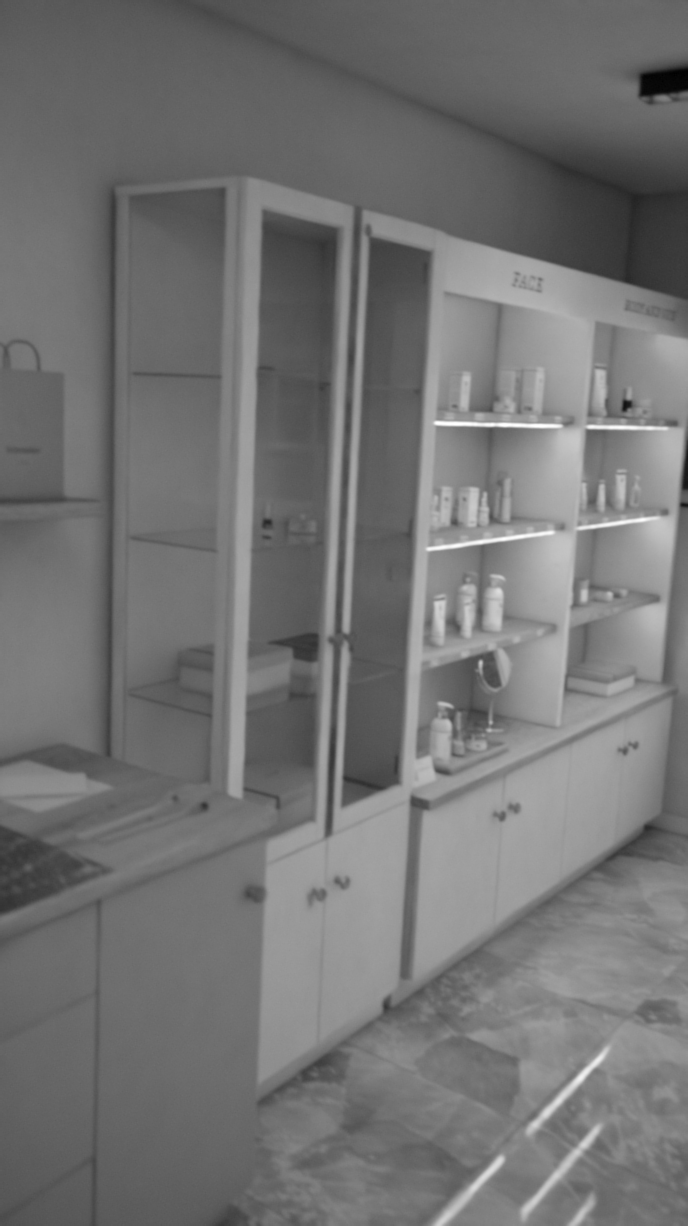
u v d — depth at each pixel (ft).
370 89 10.005
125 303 7.915
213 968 6.881
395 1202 7.947
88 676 8.353
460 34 8.602
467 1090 9.263
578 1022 10.370
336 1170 8.239
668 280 14.423
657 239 14.446
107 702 8.542
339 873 9.156
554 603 12.186
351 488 8.533
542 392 11.643
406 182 10.627
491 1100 9.148
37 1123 5.914
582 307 11.375
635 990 10.997
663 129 11.163
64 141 7.528
